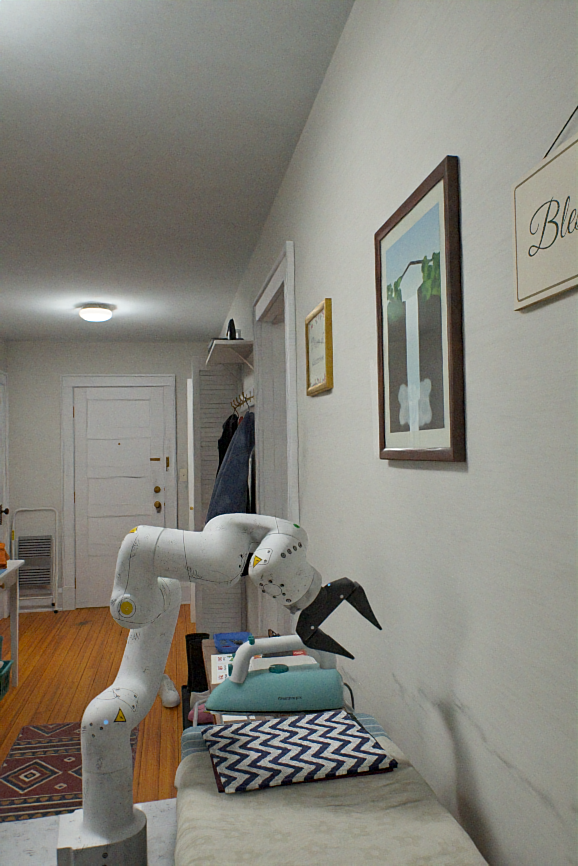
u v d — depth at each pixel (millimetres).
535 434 850
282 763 1117
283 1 1627
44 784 2994
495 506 958
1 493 6094
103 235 3343
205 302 4883
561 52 782
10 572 3995
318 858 876
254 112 2157
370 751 1155
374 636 1546
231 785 1047
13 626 4288
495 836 972
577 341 759
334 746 1177
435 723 1190
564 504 789
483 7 973
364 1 1554
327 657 1438
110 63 1871
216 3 1629
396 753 1167
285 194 2637
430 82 1172
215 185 2742
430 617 1207
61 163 2508
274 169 2597
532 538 860
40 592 6336
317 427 2119
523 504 881
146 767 3150
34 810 2776
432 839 912
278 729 1260
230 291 4562
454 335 1055
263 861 872
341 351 1808
